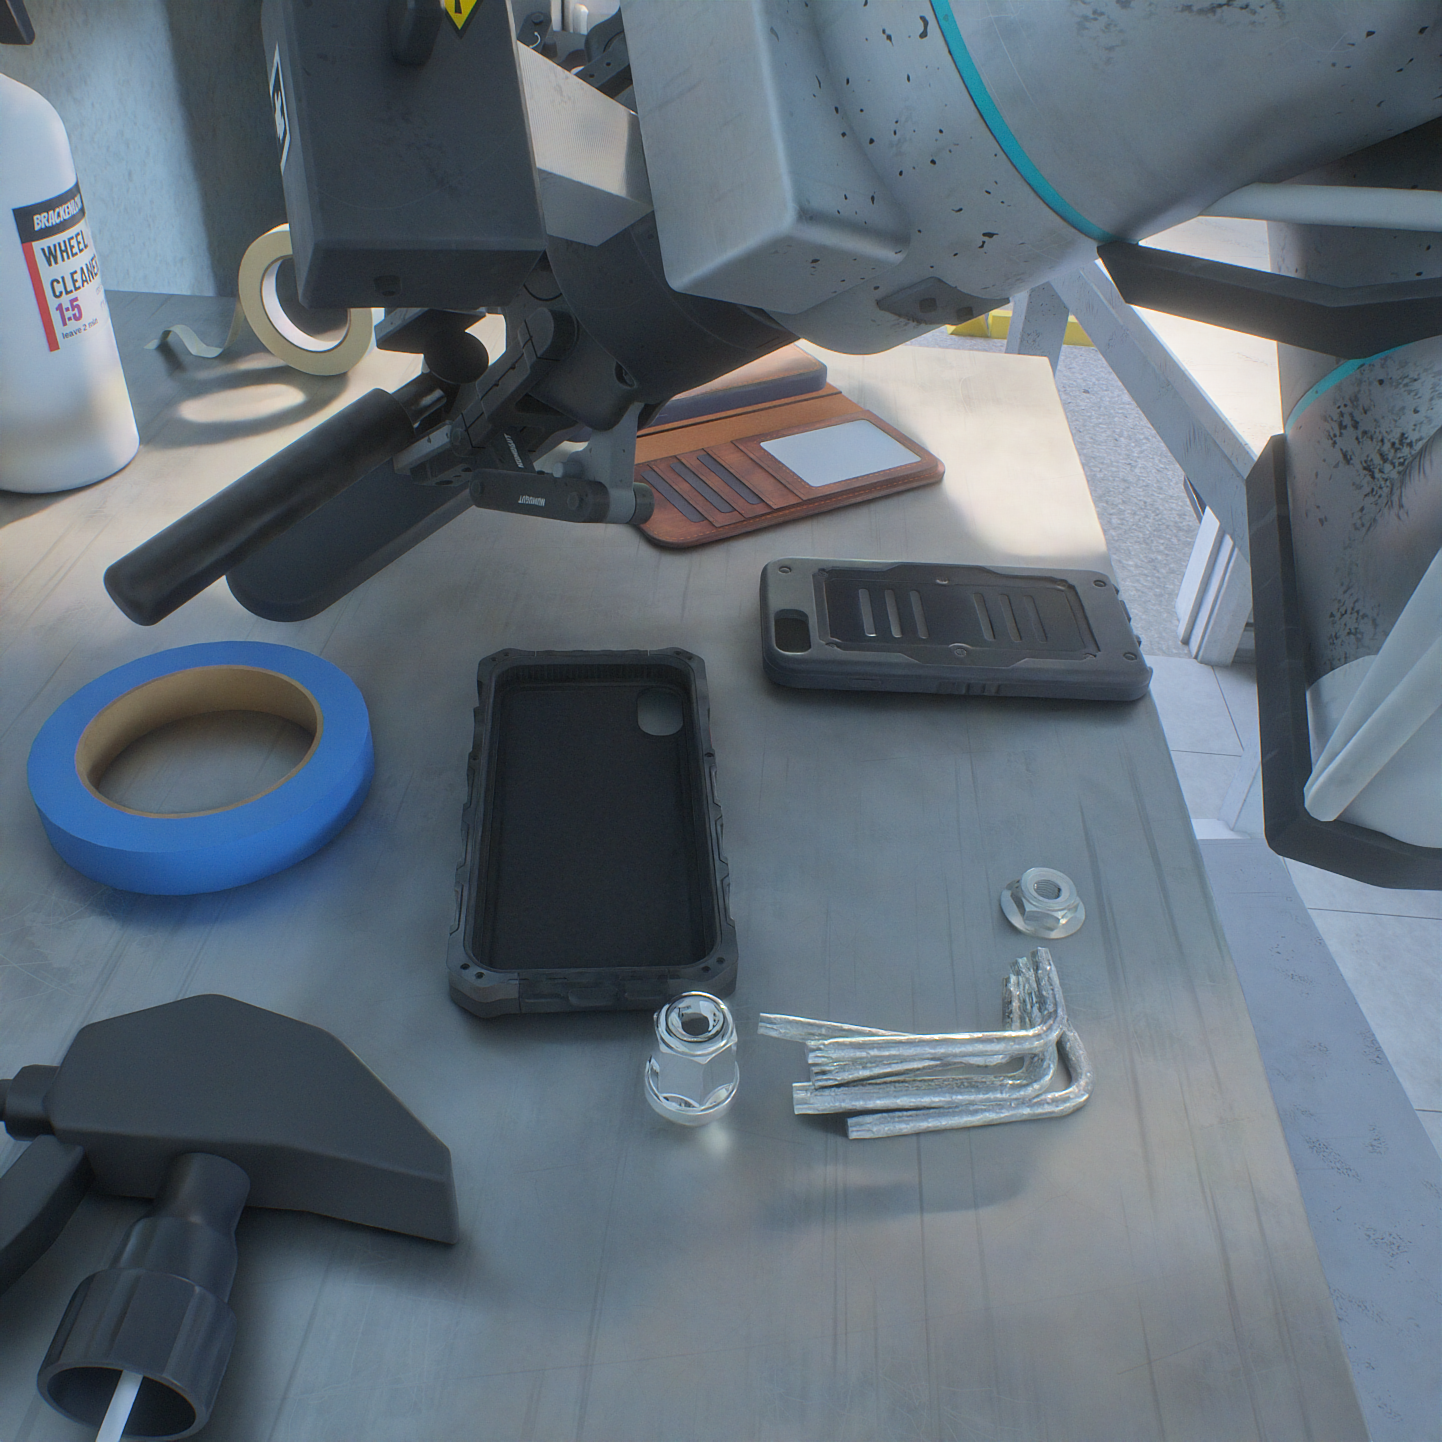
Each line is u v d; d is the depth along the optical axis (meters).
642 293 0.313
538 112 0.266
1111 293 0.853
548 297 0.366
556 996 0.350
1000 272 0.268
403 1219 0.294
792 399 0.653
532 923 0.374
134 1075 0.298
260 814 0.382
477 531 0.546
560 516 0.369
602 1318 0.288
